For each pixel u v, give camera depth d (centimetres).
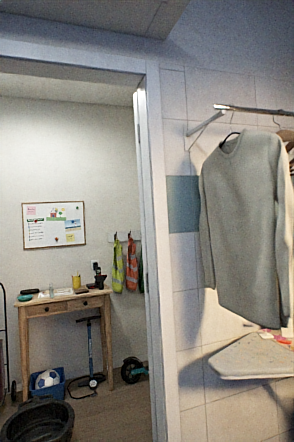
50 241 253.5
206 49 128.7
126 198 280.1
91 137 270.7
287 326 80.4
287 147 117.2
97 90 246.4
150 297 123.0
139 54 117.3
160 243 115.5
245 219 94.1
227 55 132.5
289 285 76.3
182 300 119.2
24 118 251.1
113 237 272.2
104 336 258.4
